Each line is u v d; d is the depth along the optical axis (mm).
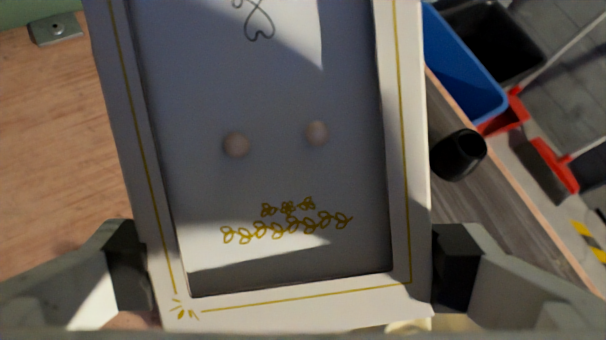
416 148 86
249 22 83
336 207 96
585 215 1473
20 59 327
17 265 262
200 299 92
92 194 293
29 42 336
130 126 82
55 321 77
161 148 88
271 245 96
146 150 83
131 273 87
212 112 87
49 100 317
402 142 86
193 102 86
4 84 315
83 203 289
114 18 76
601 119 1385
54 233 276
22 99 313
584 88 1395
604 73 1314
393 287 94
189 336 52
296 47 86
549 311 68
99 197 293
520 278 78
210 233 94
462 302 92
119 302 90
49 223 278
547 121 1576
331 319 96
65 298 78
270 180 92
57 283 76
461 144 357
